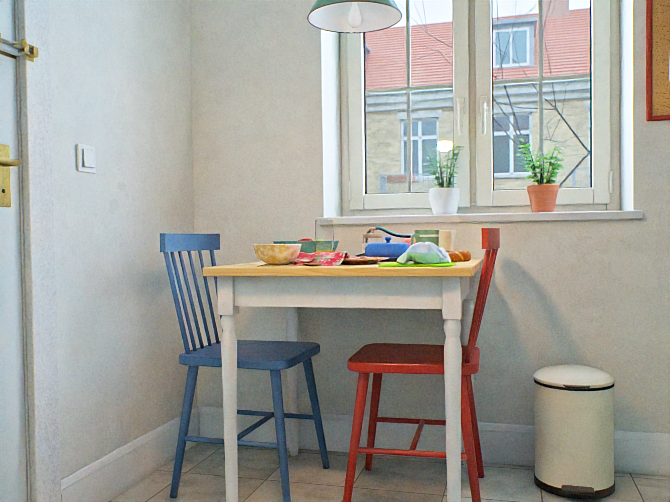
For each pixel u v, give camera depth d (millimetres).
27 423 1757
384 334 2489
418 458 2439
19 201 1740
